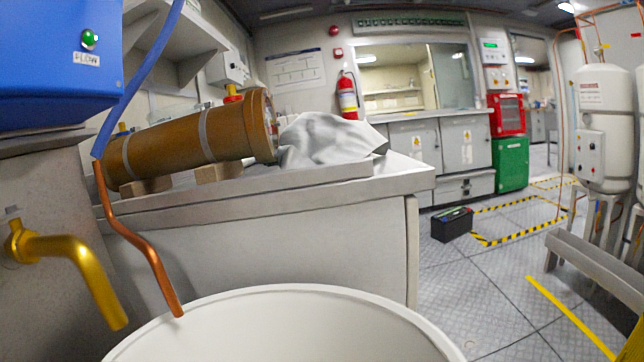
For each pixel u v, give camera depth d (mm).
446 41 2197
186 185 509
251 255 332
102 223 331
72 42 122
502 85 2168
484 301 1053
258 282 341
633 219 469
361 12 2186
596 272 609
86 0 124
